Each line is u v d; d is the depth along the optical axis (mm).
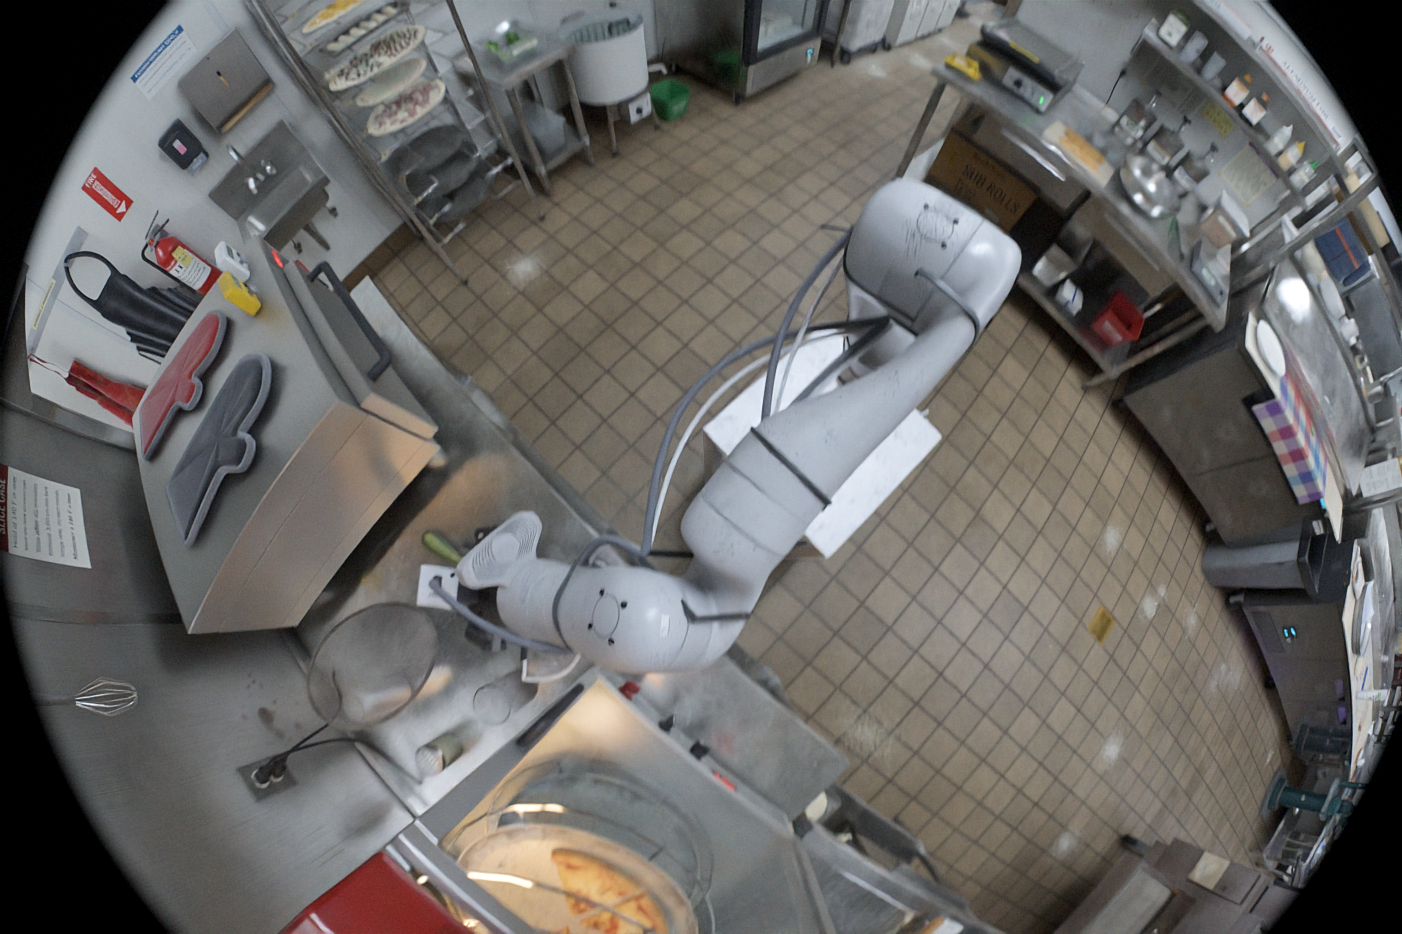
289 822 416
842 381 663
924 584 1710
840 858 711
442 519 850
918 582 1711
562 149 1911
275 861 327
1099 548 1747
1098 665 1629
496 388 1846
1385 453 669
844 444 255
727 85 2105
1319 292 772
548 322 1915
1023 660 1642
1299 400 918
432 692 774
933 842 1467
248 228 1078
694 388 360
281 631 742
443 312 1925
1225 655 1610
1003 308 1992
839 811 1294
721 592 304
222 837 272
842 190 2114
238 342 547
